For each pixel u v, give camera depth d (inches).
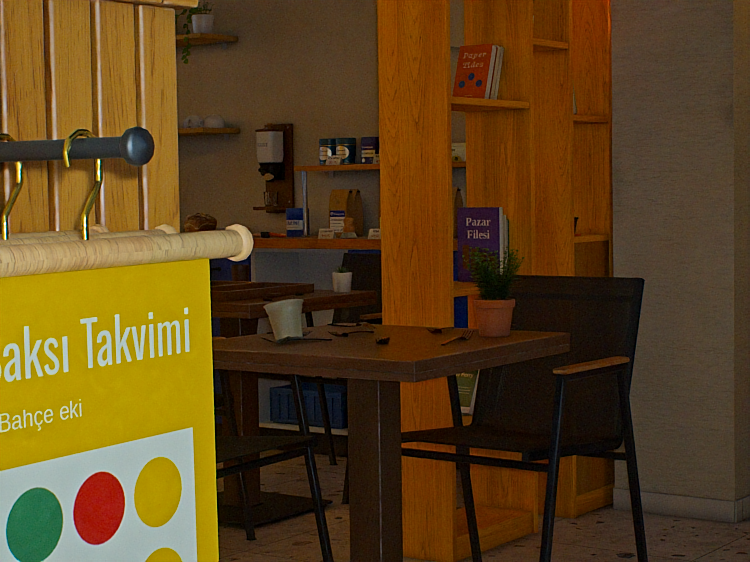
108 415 35.36
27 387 33.28
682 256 199.97
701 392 199.50
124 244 35.45
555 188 200.49
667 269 201.30
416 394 180.08
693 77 197.68
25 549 33.32
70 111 44.75
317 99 263.91
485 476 197.38
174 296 37.17
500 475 196.05
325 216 264.33
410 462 181.13
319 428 251.80
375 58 256.36
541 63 200.64
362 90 258.28
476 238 191.42
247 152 273.67
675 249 200.49
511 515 191.41
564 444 155.16
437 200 176.83
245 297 198.85
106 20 45.83
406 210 179.42
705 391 199.17
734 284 196.21
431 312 178.19
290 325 140.11
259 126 271.73
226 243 38.41
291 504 210.13
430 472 179.55
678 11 198.37
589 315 167.14
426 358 126.29
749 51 198.54
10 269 32.56
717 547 184.56
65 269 34.02
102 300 35.13
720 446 198.40
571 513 201.84
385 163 180.78
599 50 207.67
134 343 36.04
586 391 165.32
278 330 140.31
